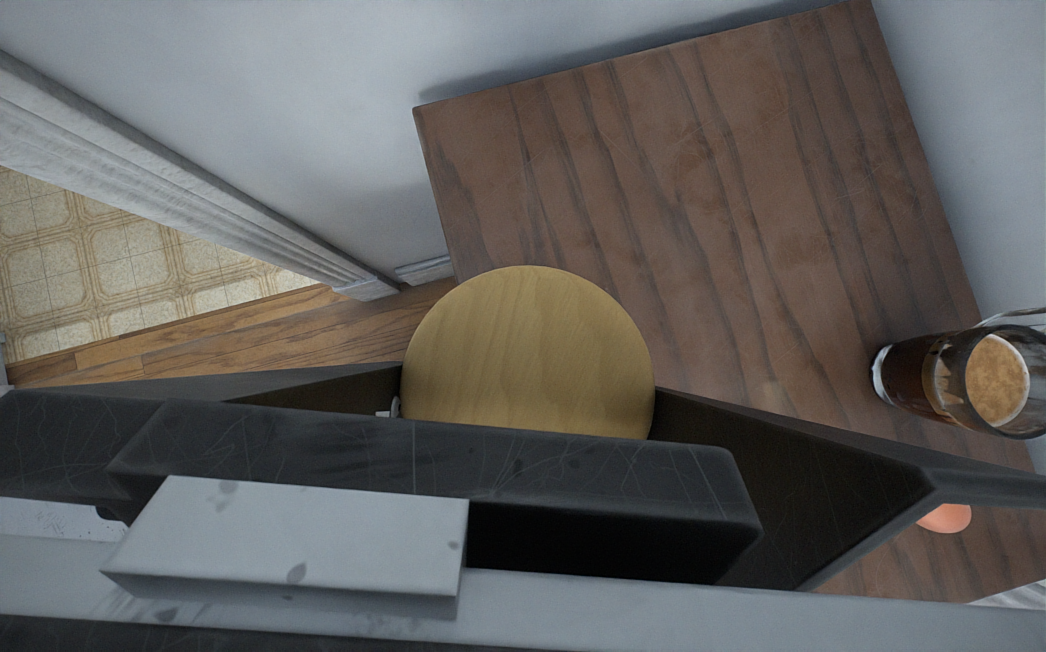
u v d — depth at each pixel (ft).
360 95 1.303
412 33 1.124
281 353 3.784
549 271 0.388
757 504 0.233
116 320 3.777
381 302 3.838
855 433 0.226
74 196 3.855
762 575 0.223
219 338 3.783
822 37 1.305
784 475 0.214
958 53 1.195
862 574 1.183
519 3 1.121
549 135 1.263
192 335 3.780
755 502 0.235
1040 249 1.131
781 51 1.299
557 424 0.387
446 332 0.384
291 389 0.190
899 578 1.185
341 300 3.832
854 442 0.190
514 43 1.260
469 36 1.187
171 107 1.152
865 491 0.167
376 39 1.111
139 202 1.446
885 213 1.266
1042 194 1.098
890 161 1.279
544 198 1.248
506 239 1.236
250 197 1.709
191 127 1.245
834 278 1.247
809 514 0.195
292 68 1.131
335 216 2.103
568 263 1.234
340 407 0.251
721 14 1.381
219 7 0.917
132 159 1.222
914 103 1.342
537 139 1.261
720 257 1.245
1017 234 1.172
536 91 1.273
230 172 1.513
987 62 1.137
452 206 1.240
